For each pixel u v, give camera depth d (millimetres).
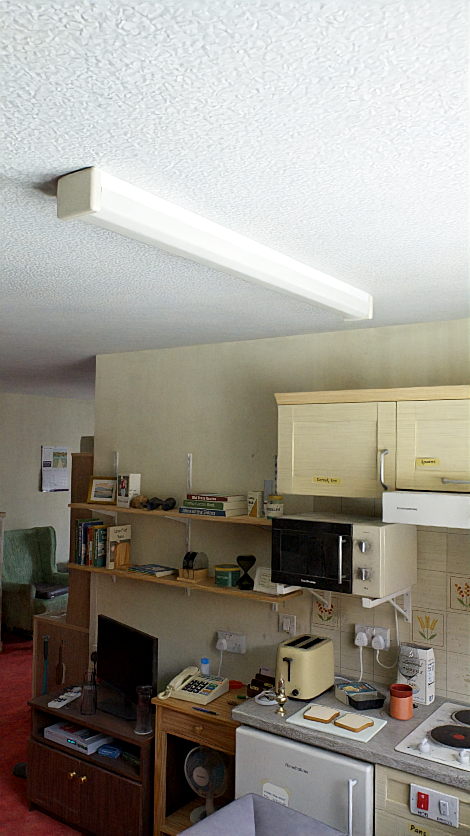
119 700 3405
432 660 2599
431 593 2683
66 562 7318
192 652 3379
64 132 1132
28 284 2203
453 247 1737
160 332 3082
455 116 1059
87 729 3363
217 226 1576
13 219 1572
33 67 939
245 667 3191
